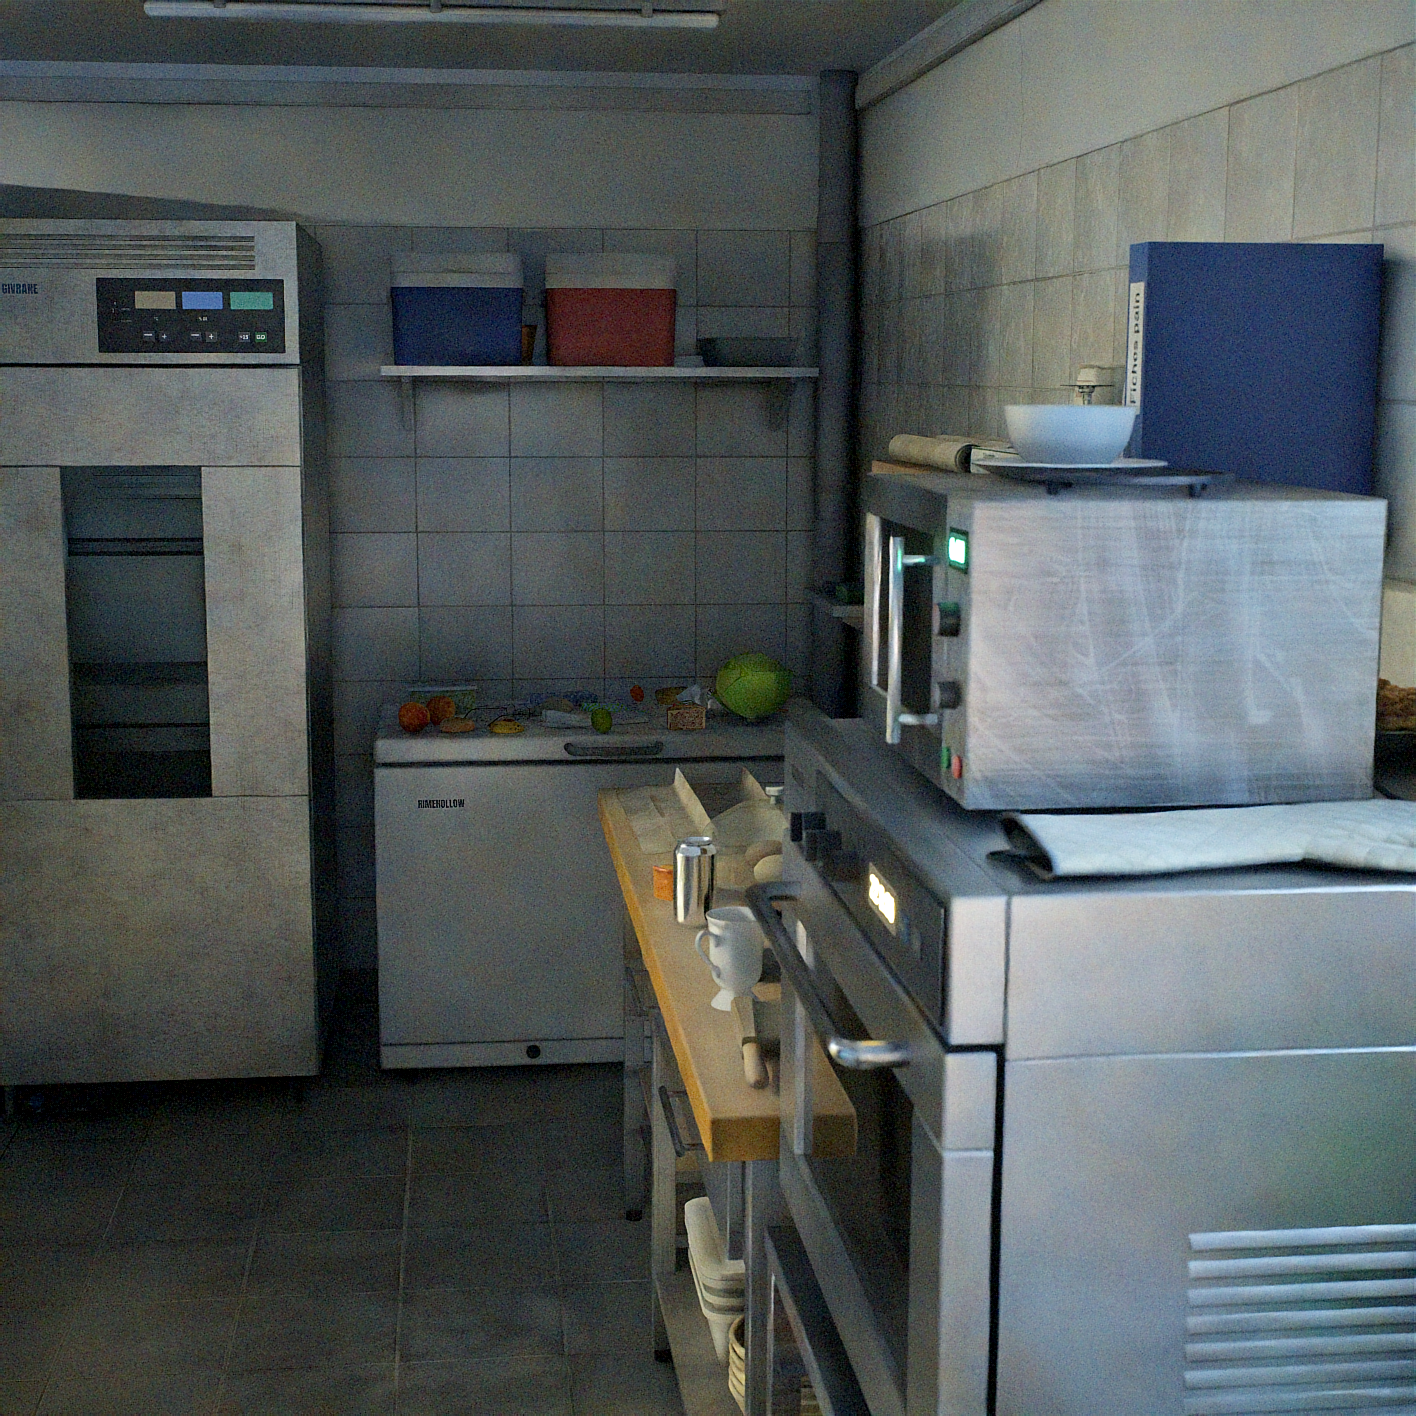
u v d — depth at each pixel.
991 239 4.311
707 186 5.699
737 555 5.860
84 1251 4.271
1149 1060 1.588
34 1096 4.922
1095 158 3.607
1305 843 1.644
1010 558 1.763
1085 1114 1.589
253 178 5.564
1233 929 1.579
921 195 4.961
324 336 5.643
